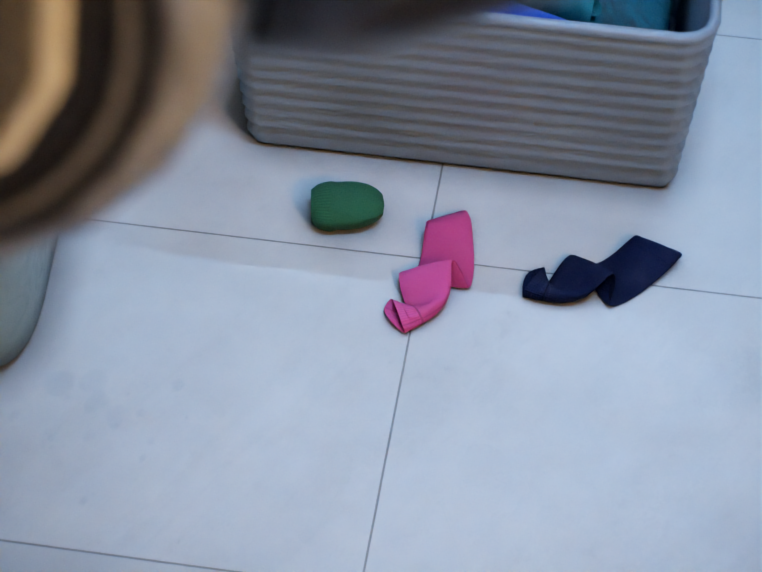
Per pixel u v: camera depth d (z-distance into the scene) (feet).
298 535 6.073
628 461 6.284
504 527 6.100
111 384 6.489
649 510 6.150
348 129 7.133
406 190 7.137
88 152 0.294
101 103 0.287
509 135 7.016
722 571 5.993
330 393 6.470
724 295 6.789
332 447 6.313
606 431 6.368
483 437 6.347
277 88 6.989
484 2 0.281
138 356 6.574
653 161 7.019
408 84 6.876
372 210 6.915
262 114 7.157
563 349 6.611
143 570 5.978
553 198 7.114
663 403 6.452
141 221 7.016
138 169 0.299
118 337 6.632
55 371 6.526
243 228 6.996
